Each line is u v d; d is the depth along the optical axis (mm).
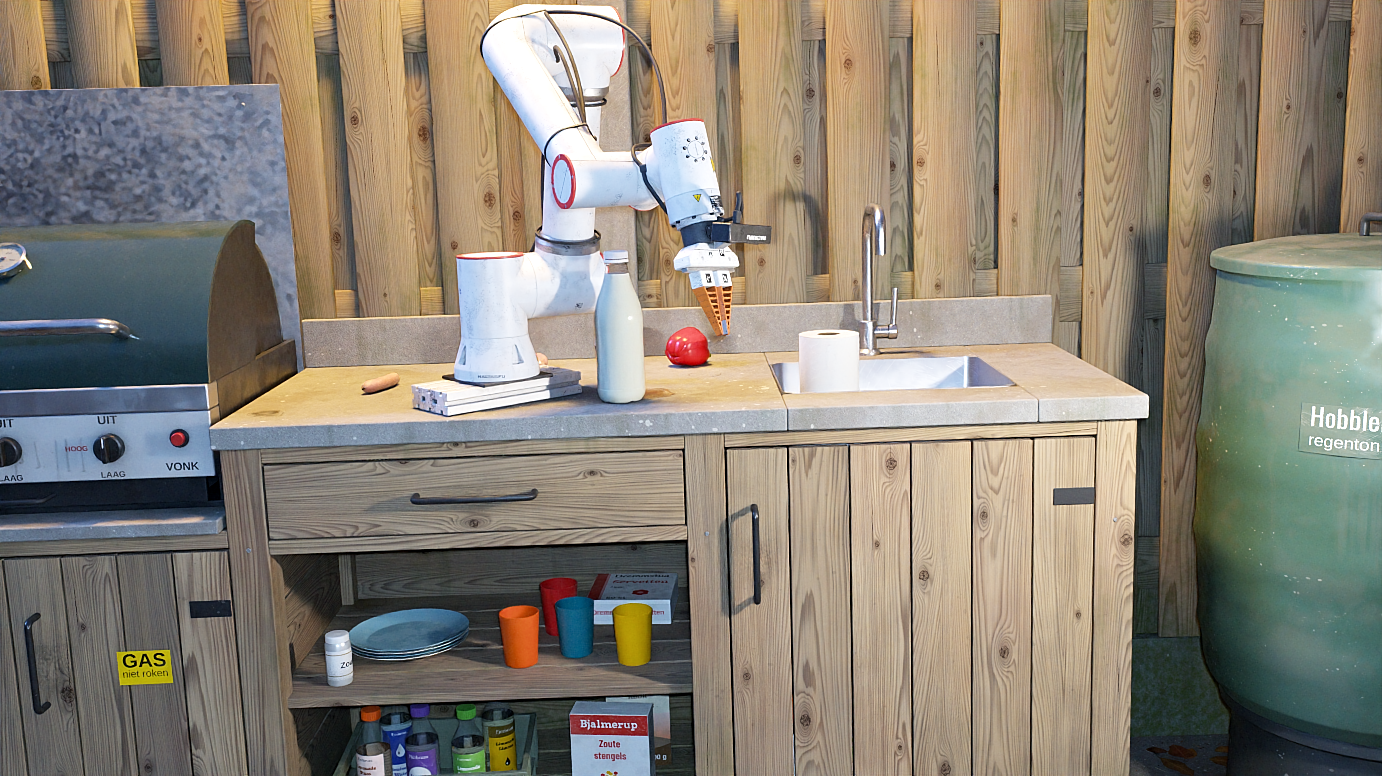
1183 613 3087
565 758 2870
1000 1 2859
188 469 2342
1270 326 2296
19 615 2359
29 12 2818
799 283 2942
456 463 2326
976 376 2746
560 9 2258
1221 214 2931
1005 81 2875
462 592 2961
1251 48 2903
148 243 2420
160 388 2317
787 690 2408
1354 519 2224
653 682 2446
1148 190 2952
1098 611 2393
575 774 2622
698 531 2356
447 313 2941
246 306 2539
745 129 2883
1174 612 3087
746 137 2886
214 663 2381
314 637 2700
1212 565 2477
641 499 2343
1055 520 2362
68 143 2795
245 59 2872
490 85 2858
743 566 2366
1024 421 2306
